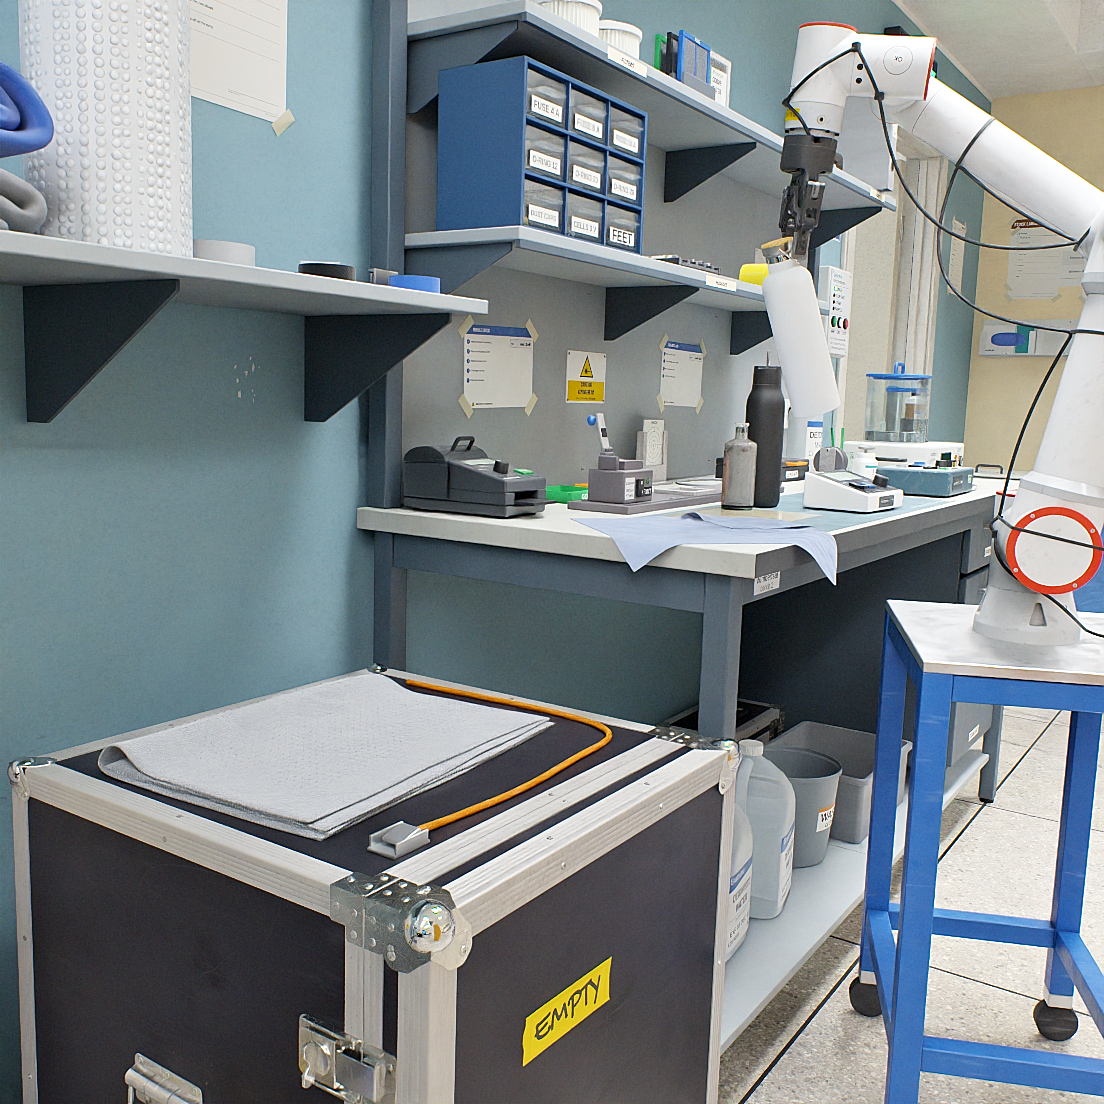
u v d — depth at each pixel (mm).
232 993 1059
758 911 2030
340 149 1703
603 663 2539
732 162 2375
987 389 5009
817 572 1729
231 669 1629
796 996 2041
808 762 2407
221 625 1605
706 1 2624
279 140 1602
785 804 2048
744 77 2832
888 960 1766
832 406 1645
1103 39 4184
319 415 1678
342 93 1694
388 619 1802
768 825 2011
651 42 2435
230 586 1611
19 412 1319
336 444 1760
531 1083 1062
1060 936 1867
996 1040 1920
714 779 1345
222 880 1051
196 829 1075
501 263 1949
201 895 1072
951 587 2649
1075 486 1432
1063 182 1532
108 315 1218
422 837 1053
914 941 1508
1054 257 4801
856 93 1527
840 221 3118
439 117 1715
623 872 1175
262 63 1562
